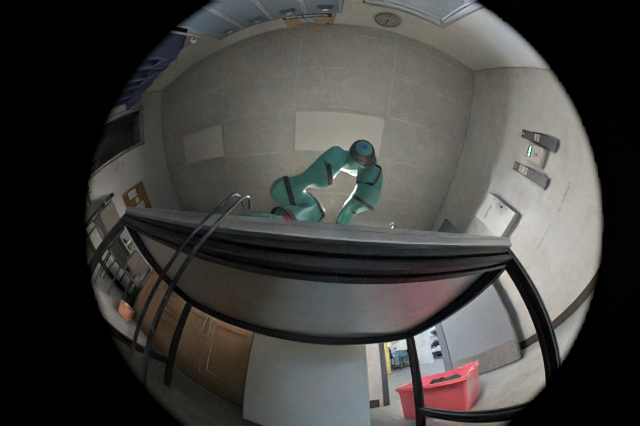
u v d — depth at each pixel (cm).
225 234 18.1
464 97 116.0
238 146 166.1
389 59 101.6
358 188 59.2
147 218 15.5
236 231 18.4
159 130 91.2
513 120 61.1
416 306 36.6
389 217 248.1
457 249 21.3
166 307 55.7
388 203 231.7
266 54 86.9
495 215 108.1
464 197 174.7
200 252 16.8
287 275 18.0
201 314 71.1
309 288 27.3
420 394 32.0
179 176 173.7
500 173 104.3
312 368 55.3
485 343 65.7
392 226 109.2
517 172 78.3
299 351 62.8
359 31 74.0
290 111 146.6
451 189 204.7
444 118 144.5
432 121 150.4
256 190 212.0
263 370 47.5
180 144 136.3
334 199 226.9
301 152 180.6
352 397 41.8
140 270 54.5
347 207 63.1
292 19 35.2
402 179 206.6
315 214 55.7
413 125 157.5
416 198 225.5
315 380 49.3
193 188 195.7
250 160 181.9
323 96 137.6
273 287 27.8
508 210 89.5
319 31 72.9
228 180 196.9
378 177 57.0
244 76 102.0
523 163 67.2
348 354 64.7
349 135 169.2
